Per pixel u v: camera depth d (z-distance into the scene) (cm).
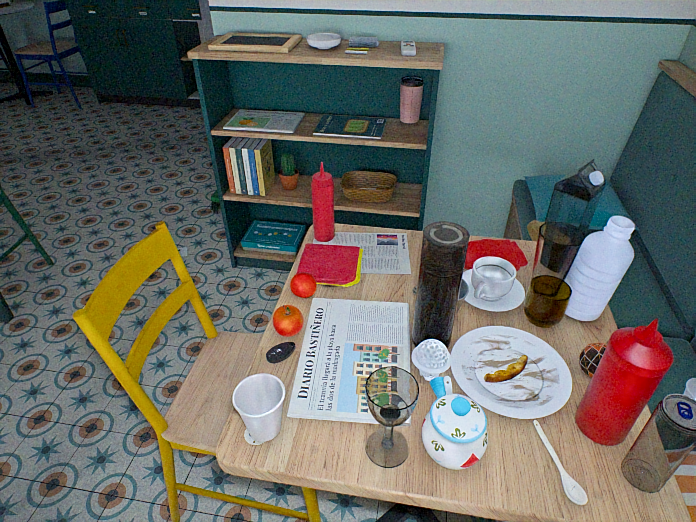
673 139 154.6
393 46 177.4
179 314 208.1
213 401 117.0
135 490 146.2
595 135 192.4
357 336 92.9
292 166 208.5
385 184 212.9
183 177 310.4
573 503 68.2
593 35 171.7
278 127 191.0
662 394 116.1
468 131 200.5
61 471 151.2
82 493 145.5
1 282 226.1
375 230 124.4
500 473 71.8
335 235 122.5
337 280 106.2
